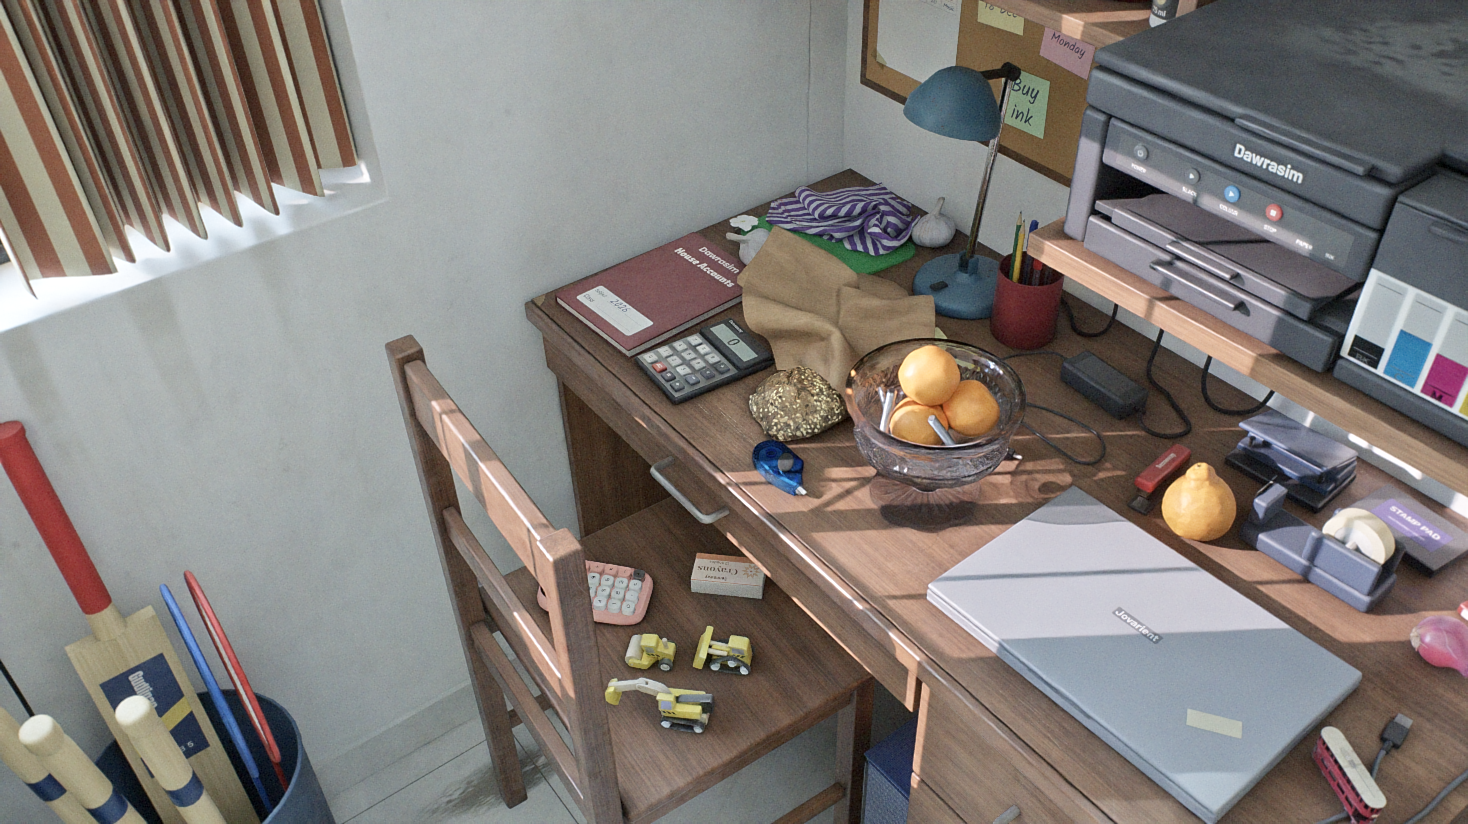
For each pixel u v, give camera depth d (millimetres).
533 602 1624
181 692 1536
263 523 1584
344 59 1374
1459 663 1113
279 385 1494
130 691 1492
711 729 1463
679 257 1680
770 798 1896
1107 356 1508
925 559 1256
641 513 1748
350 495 1647
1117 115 966
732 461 1378
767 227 1754
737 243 1732
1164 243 970
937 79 1403
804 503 1323
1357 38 958
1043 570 1207
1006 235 1672
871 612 1203
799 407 1398
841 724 1611
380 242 1479
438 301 1574
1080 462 1358
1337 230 852
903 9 1636
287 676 1745
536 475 1844
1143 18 1131
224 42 1258
